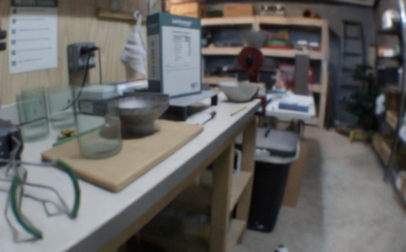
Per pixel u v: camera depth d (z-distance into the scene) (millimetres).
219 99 958
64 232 203
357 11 3179
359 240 1082
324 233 1242
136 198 284
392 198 1403
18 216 161
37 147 436
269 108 1534
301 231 1309
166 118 671
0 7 469
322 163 2268
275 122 2749
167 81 669
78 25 784
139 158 366
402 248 669
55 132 543
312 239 1212
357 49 3389
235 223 1198
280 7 3404
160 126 538
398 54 1623
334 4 3370
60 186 295
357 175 1911
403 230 736
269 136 1307
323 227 1303
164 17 615
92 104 697
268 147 1176
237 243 1277
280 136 1301
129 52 1027
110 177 302
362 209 1387
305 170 2153
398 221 1108
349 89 3650
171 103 631
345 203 1516
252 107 811
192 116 690
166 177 344
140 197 290
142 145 422
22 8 545
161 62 639
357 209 1404
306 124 3739
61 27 715
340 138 2989
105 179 296
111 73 994
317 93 3979
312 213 1478
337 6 3352
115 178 300
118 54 1015
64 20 720
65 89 784
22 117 612
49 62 698
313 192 1751
